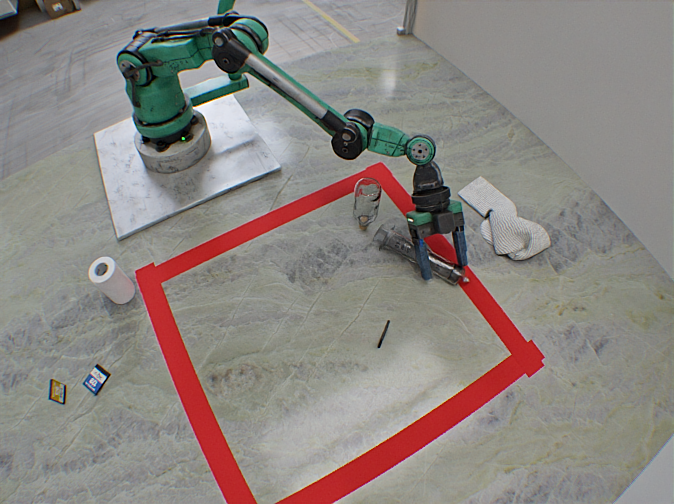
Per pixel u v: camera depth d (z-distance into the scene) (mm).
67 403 492
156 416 493
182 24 544
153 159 672
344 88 857
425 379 531
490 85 850
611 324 573
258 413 503
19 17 2804
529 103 774
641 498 391
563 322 575
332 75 883
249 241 642
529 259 634
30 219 660
